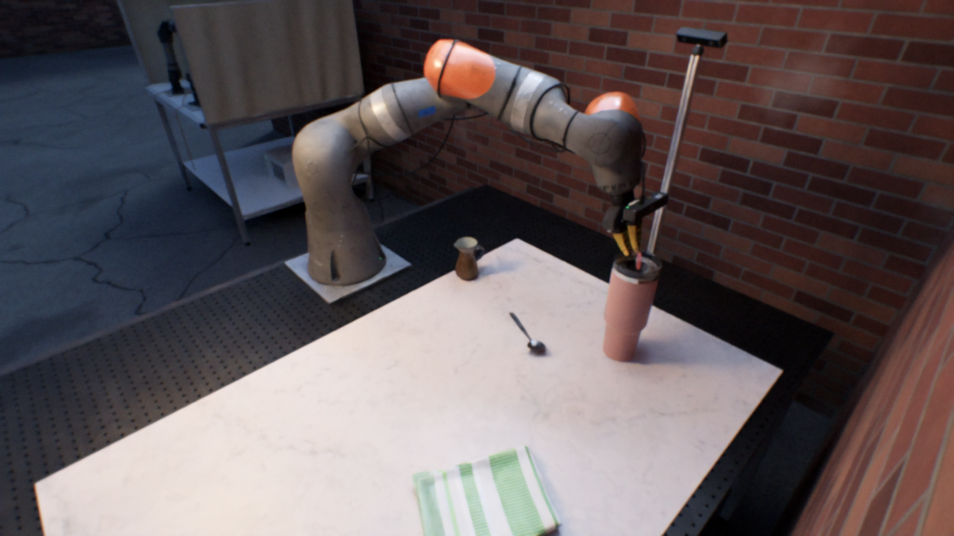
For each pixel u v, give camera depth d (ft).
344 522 2.794
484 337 4.108
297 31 9.885
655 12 6.570
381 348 4.001
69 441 3.263
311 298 4.578
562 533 2.737
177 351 3.985
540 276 4.861
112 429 3.343
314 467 3.090
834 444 3.818
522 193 9.771
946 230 5.244
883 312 5.970
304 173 4.077
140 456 3.162
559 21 7.680
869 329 6.154
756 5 5.712
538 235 5.554
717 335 4.121
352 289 4.616
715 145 6.666
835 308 6.350
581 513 2.833
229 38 9.084
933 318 2.198
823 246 6.173
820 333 4.137
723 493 2.935
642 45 6.870
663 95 6.925
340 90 10.978
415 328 4.209
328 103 11.035
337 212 4.347
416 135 11.646
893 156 5.330
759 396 3.560
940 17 4.676
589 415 3.423
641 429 3.322
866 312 6.105
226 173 10.151
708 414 3.426
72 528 2.772
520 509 2.813
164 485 2.991
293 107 10.492
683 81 6.650
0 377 3.752
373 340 4.083
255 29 9.358
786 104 5.874
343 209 4.353
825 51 5.410
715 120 6.541
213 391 3.625
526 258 5.142
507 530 2.717
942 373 1.320
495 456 3.063
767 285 6.883
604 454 3.160
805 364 3.832
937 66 4.818
